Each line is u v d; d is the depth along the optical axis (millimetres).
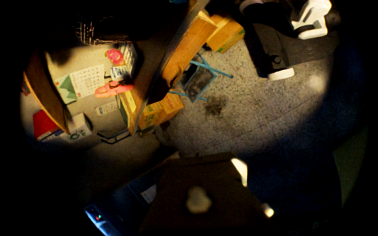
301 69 548
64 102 449
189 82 971
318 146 552
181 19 201
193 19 205
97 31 154
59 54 213
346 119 309
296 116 671
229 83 985
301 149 679
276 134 827
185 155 1877
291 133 728
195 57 1119
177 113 1619
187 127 1575
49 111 224
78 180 970
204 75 851
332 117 429
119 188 1028
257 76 803
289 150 765
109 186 1348
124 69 462
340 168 227
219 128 1223
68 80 383
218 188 53
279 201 910
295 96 642
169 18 219
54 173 570
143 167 1951
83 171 1137
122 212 841
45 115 252
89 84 576
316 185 544
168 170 114
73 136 646
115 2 110
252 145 1017
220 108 1135
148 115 1132
